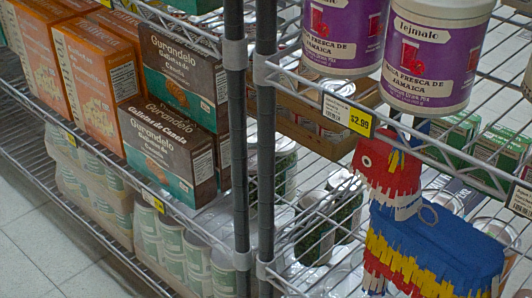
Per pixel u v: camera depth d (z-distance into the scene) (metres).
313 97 1.183
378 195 0.757
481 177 1.020
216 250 0.994
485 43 2.542
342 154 1.139
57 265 1.544
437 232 0.745
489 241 0.730
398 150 0.706
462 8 0.509
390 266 0.791
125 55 1.032
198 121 0.998
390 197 0.749
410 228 0.751
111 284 1.495
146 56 1.026
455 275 0.700
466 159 0.542
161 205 1.058
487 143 0.979
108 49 1.021
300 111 1.131
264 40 0.672
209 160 0.990
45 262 1.552
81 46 1.038
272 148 0.773
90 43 1.038
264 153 0.775
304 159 1.901
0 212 1.701
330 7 0.597
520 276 1.522
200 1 0.752
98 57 1.012
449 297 0.719
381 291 0.853
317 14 0.611
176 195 1.045
